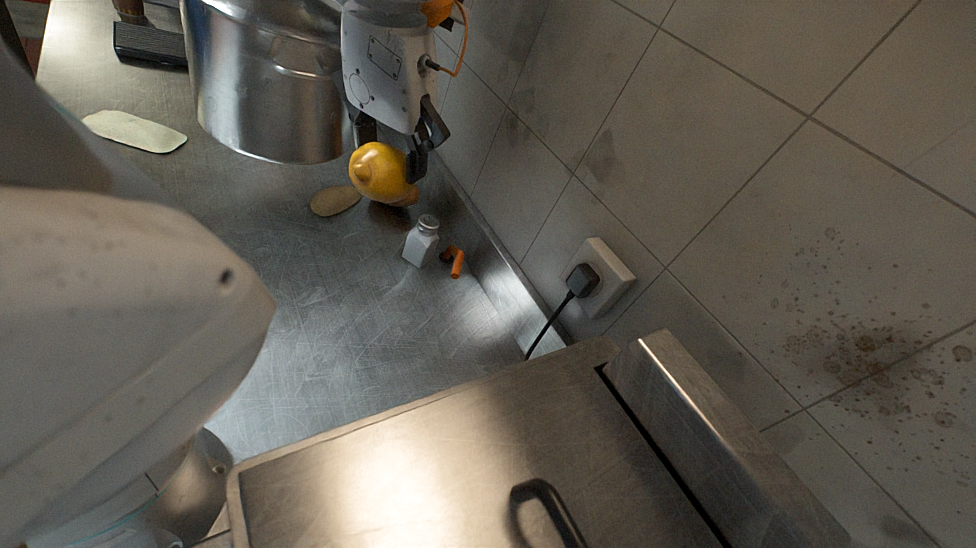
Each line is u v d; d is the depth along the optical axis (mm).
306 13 509
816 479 380
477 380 313
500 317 730
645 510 287
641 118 473
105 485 130
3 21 1542
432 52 369
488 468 262
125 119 668
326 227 713
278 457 220
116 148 648
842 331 349
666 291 478
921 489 322
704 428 299
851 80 322
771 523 270
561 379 344
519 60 625
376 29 336
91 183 100
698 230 437
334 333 570
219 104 535
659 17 440
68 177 93
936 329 303
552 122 587
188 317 115
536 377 334
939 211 294
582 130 545
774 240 381
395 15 357
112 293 92
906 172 305
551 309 645
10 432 91
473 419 283
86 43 807
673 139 446
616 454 311
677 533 284
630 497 290
